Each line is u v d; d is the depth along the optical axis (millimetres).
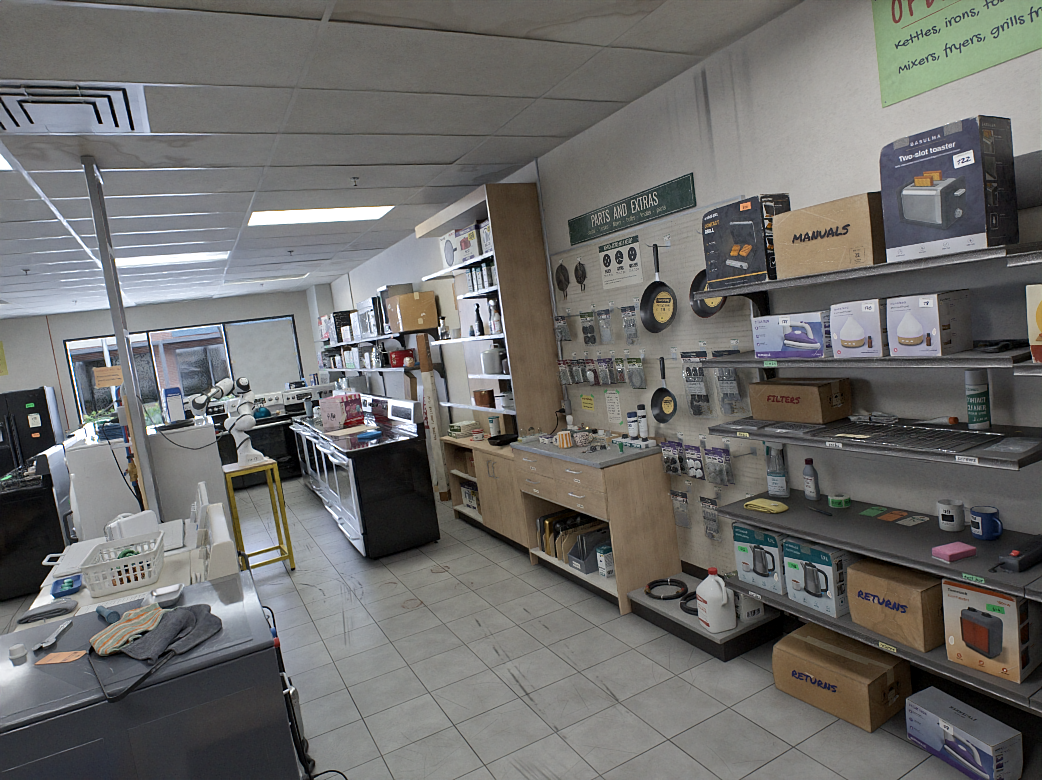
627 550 3680
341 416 6722
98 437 3987
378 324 7414
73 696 1504
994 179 1819
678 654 3180
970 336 2001
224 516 2652
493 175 4906
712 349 3337
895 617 2228
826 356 2320
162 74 2479
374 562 5137
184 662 1611
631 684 2978
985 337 2207
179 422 3881
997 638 1950
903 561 2138
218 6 2070
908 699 2346
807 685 2645
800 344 2396
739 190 3044
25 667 1692
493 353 5023
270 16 2178
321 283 10958
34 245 5072
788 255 2375
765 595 2722
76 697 1498
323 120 3236
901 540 2259
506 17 2421
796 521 2590
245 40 2310
